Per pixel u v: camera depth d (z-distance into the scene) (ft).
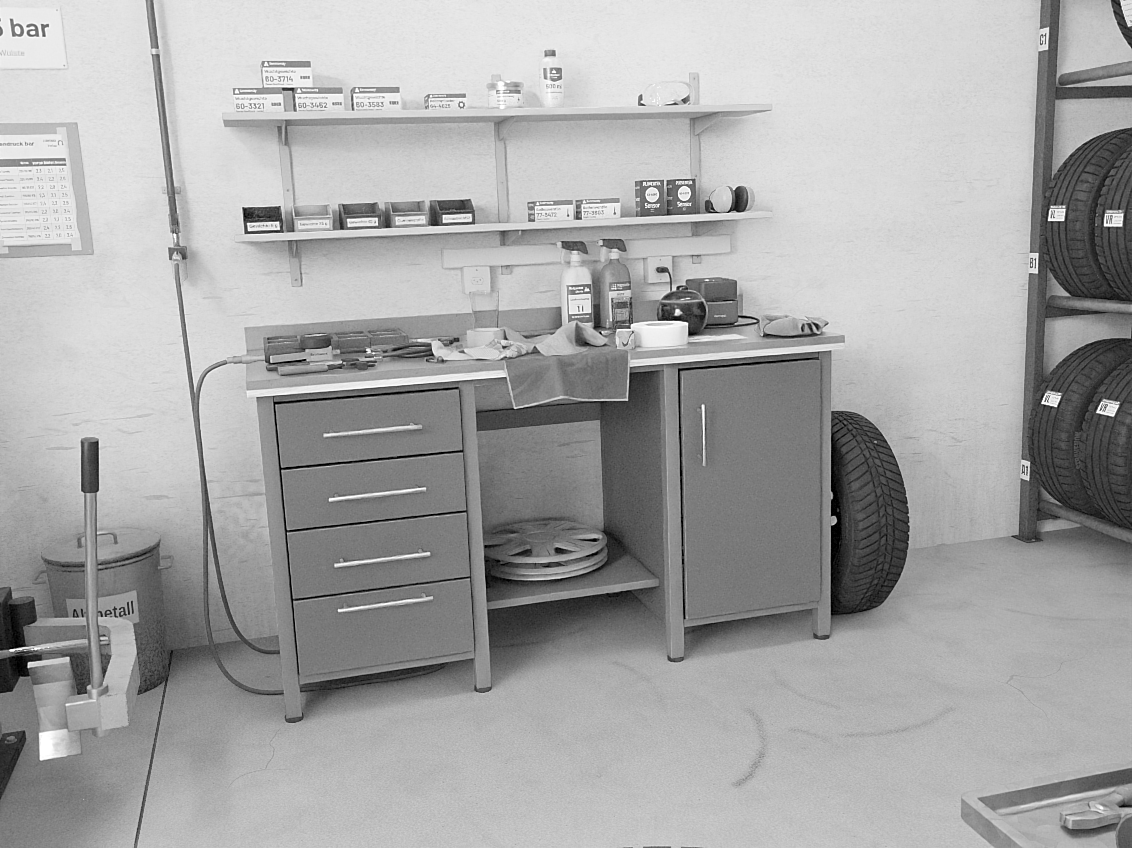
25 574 10.615
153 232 10.397
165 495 10.836
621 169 11.510
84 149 10.122
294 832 7.712
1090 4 12.660
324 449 9.002
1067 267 12.199
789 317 9.965
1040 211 12.656
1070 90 12.521
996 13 12.362
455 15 10.797
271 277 10.752
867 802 7.788
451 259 11.062
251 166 10.529
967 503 13.384
